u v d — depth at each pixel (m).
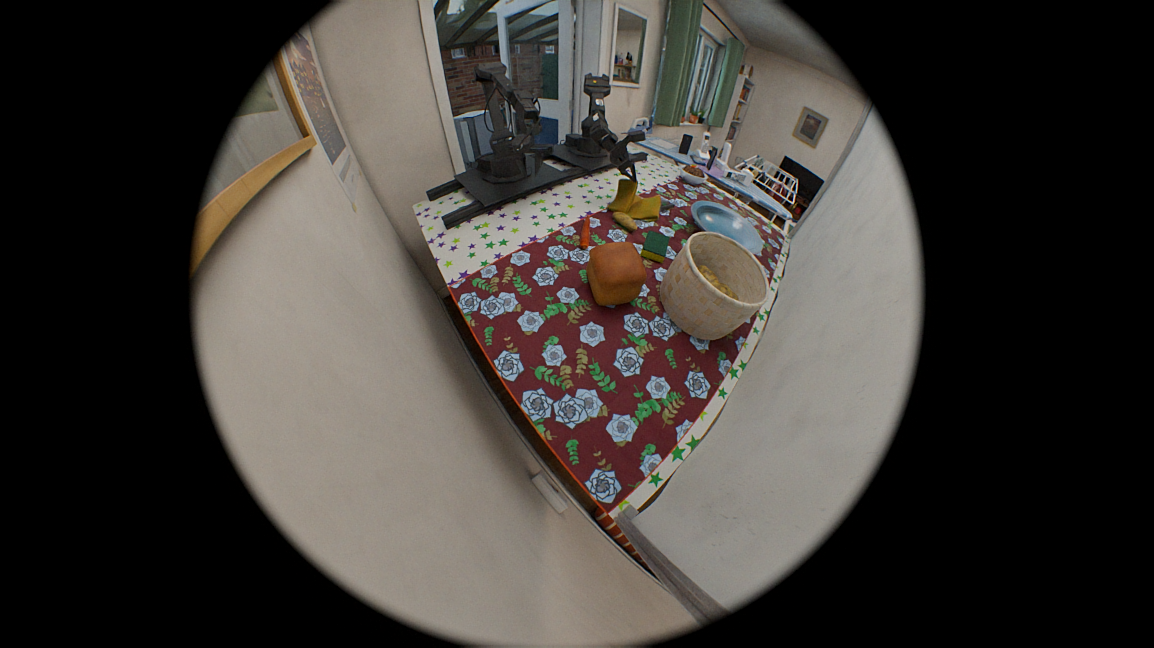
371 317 0.309
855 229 0.213
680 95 1.309
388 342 0.327
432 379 0.438
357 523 0.067
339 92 0.428
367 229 0.507
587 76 0.606
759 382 0.297
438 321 0.969
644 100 1.434
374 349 0.265
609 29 0.825
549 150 0.592
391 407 0.220
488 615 0.064
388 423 0.192
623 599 0.206
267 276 0.103
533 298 0.525
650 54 1.094
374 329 0.299
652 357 0.433
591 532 0.568
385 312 0.386
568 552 0.293
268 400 0.064
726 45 1.305
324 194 0.277
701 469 0.239
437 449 0.254
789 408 0.181
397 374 0.293
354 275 0.311
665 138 1.977
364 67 0.426
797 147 1.829
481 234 0.674
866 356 0.098
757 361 0.364
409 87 0.606
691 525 0.156
